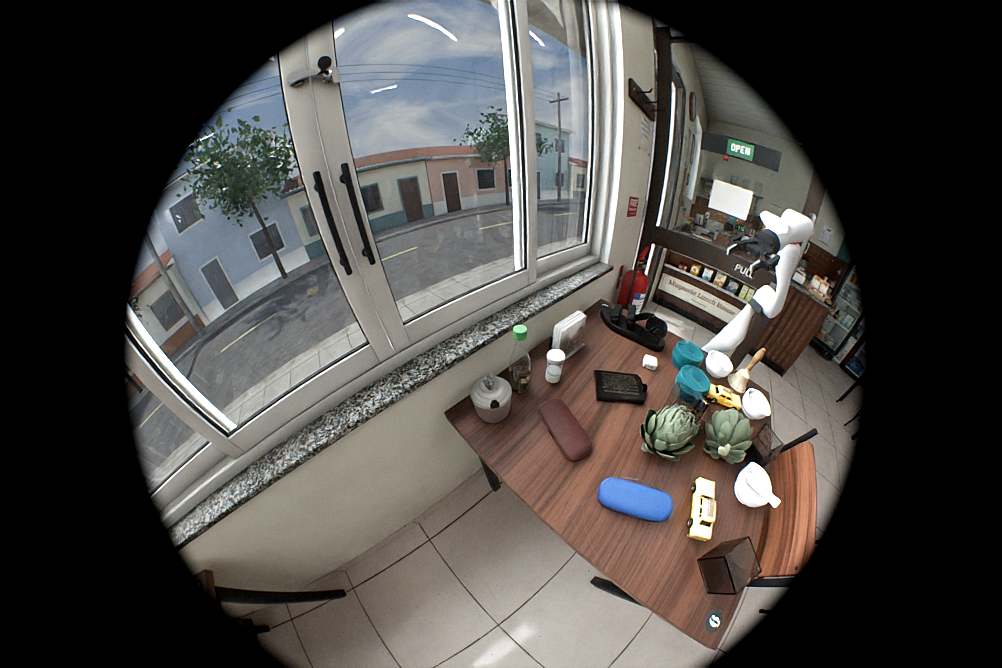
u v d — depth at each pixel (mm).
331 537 514
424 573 716
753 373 1305
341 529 534
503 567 740
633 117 476
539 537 830
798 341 948
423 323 478
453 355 495
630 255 1049
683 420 318
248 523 267
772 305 394
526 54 223
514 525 884
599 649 393
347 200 251
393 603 591
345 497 487
